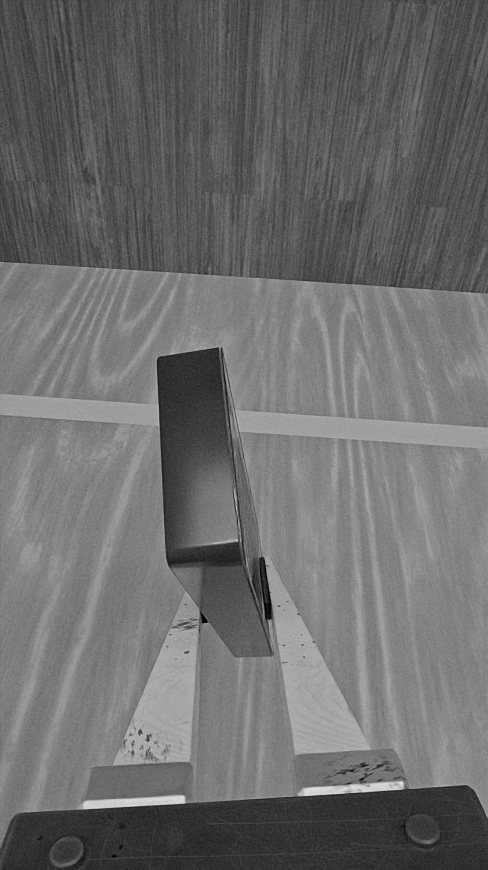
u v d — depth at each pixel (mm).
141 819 114
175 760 139
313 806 115
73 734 306
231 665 336
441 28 493
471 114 534
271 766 299
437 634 354
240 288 635
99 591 366
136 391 505
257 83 528
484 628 358
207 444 151
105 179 591
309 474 444
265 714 317
